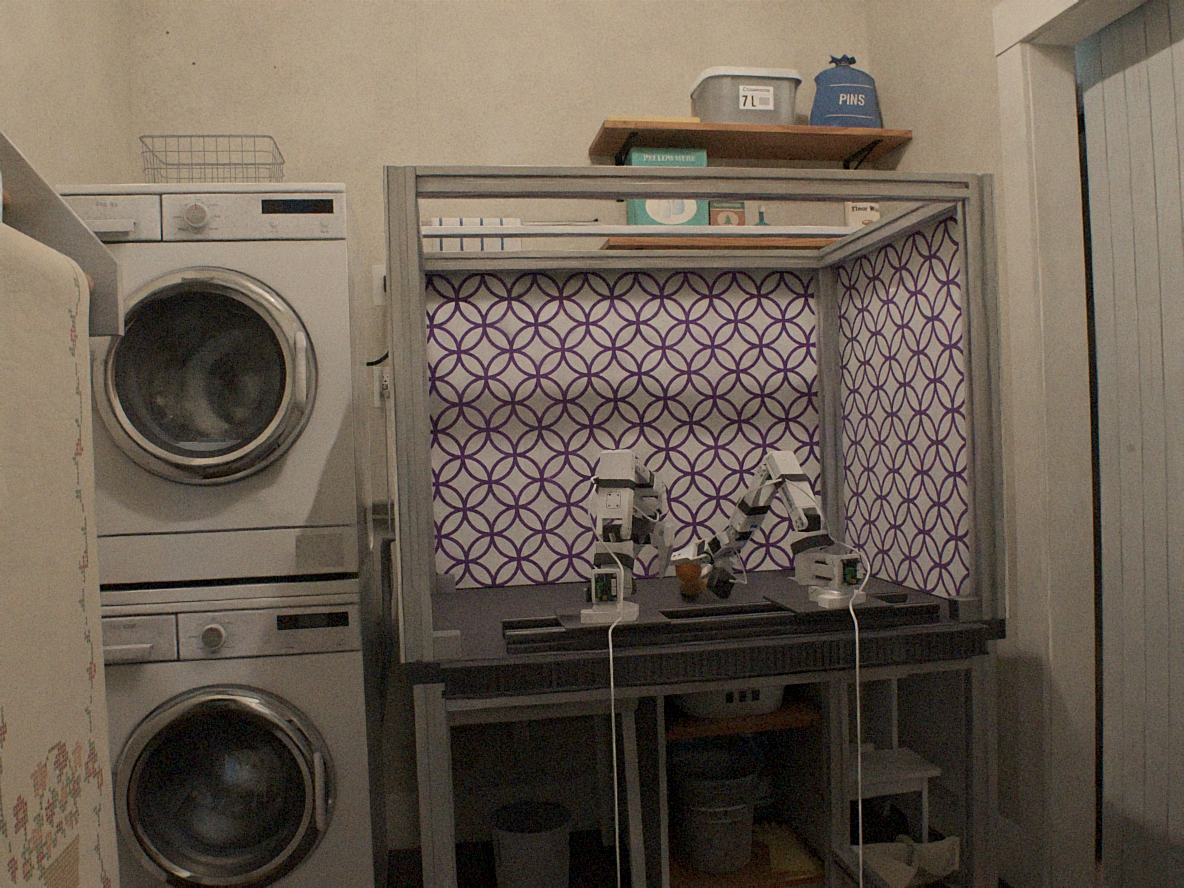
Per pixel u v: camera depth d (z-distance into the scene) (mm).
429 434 1905
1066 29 2001
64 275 1110
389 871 2465
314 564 1940
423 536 1314
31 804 954
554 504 1984
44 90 1890
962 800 1487
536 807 2302
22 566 966
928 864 2293
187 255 1892
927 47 2502
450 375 1950
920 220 1590
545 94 2676
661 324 2016
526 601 1788
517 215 2665
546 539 1982
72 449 1124
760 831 2470
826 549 2059
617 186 1351
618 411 2003
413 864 2505
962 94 2351
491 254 1921
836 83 2655
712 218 2649
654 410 2015
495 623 1580
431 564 1908
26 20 1797
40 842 968
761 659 1357
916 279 1688
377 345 2603
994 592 1452
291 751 1894
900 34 2640
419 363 1311
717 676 1347
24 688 955
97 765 1156
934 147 2497
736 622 1395
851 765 2513
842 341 2018
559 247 2686
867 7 2825
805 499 1517
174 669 1893
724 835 2257
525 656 1336
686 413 2025
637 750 2383
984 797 1467
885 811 2691
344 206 1942
